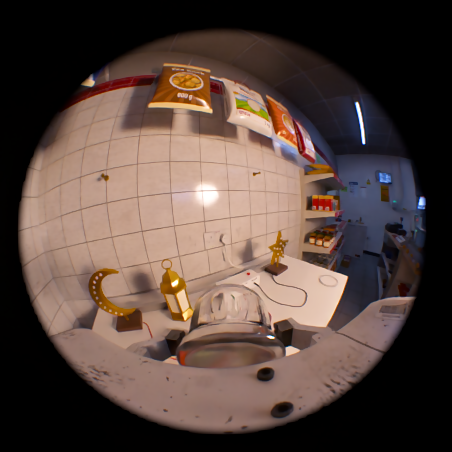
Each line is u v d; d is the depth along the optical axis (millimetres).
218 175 608
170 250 551
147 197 462
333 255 1242
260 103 388
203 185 580
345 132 1028
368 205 1669
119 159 358
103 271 243
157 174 464
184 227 569
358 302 816
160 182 478
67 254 264
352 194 2059
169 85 196
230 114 351
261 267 650
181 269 592
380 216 1362
